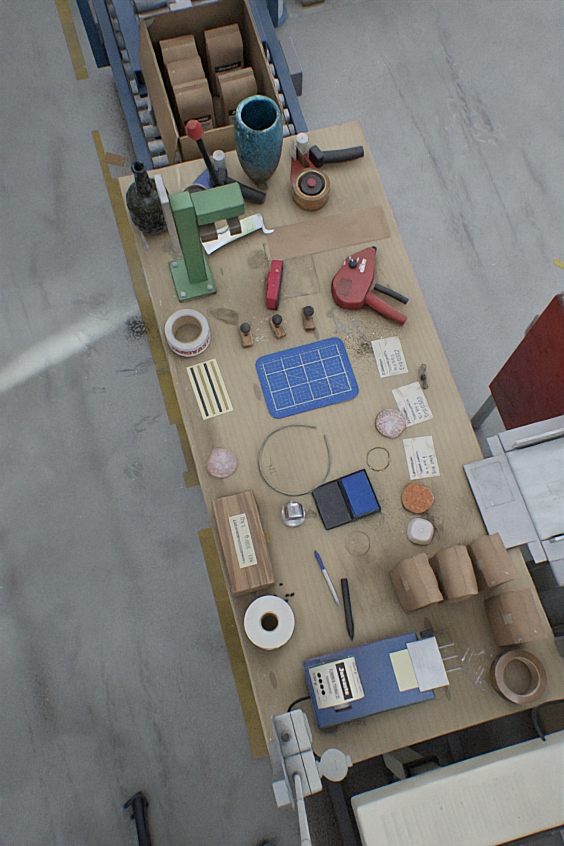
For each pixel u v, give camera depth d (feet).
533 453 6.473
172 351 6.767
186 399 6.639
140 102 8.463
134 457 9.399
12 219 10.320
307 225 7.132
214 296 6.924
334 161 7.220
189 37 7.820
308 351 6.766
